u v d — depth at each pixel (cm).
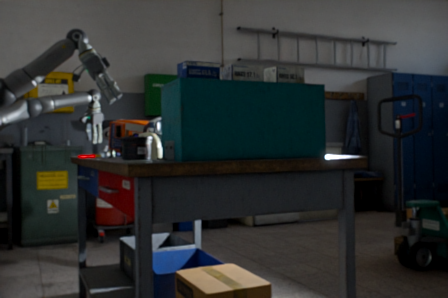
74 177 446.5
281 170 143.0
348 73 645.5
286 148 145.5
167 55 541.7
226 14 572.4
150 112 517.5
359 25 654.2
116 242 446.7
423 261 329.7
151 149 167.4
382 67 669.8
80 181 257.6
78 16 502.4
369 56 651.9
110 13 516.1
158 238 273.8
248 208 142.2
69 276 329.4
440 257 338.4
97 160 172.6
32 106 224.4
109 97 165.8
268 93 143.2
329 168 150.1
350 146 629.3
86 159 204.0
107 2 514.9
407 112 619.5
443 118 645.6
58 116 493.0
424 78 632.4
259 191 143.8
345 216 156.1
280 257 375.8
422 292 281.3
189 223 501.0
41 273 338.6
